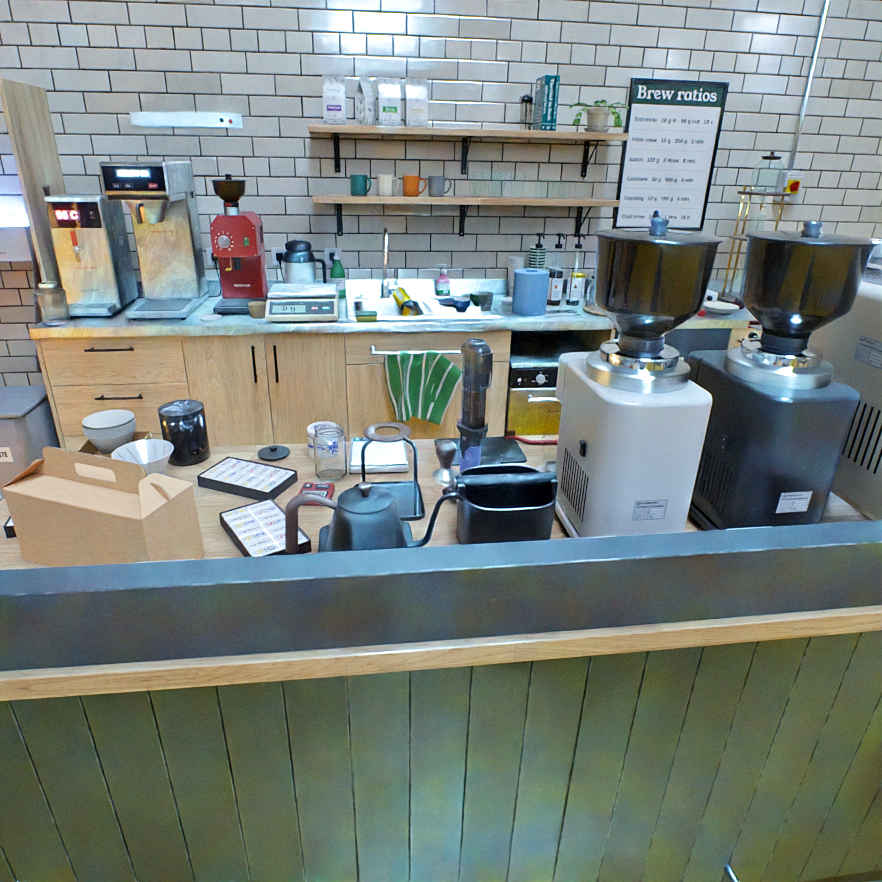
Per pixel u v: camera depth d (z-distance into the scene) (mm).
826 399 1003
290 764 1017
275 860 1115
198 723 955
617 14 2897
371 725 1003
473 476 1100
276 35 2764
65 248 2686
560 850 1210
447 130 2802
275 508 1213
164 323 2647
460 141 3042
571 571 896
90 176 2901
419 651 903
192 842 1067
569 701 1037
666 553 911
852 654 1083
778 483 1058
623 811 1183
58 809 995
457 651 912
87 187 2918
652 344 1022
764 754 1166
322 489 1302
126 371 2678
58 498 996
